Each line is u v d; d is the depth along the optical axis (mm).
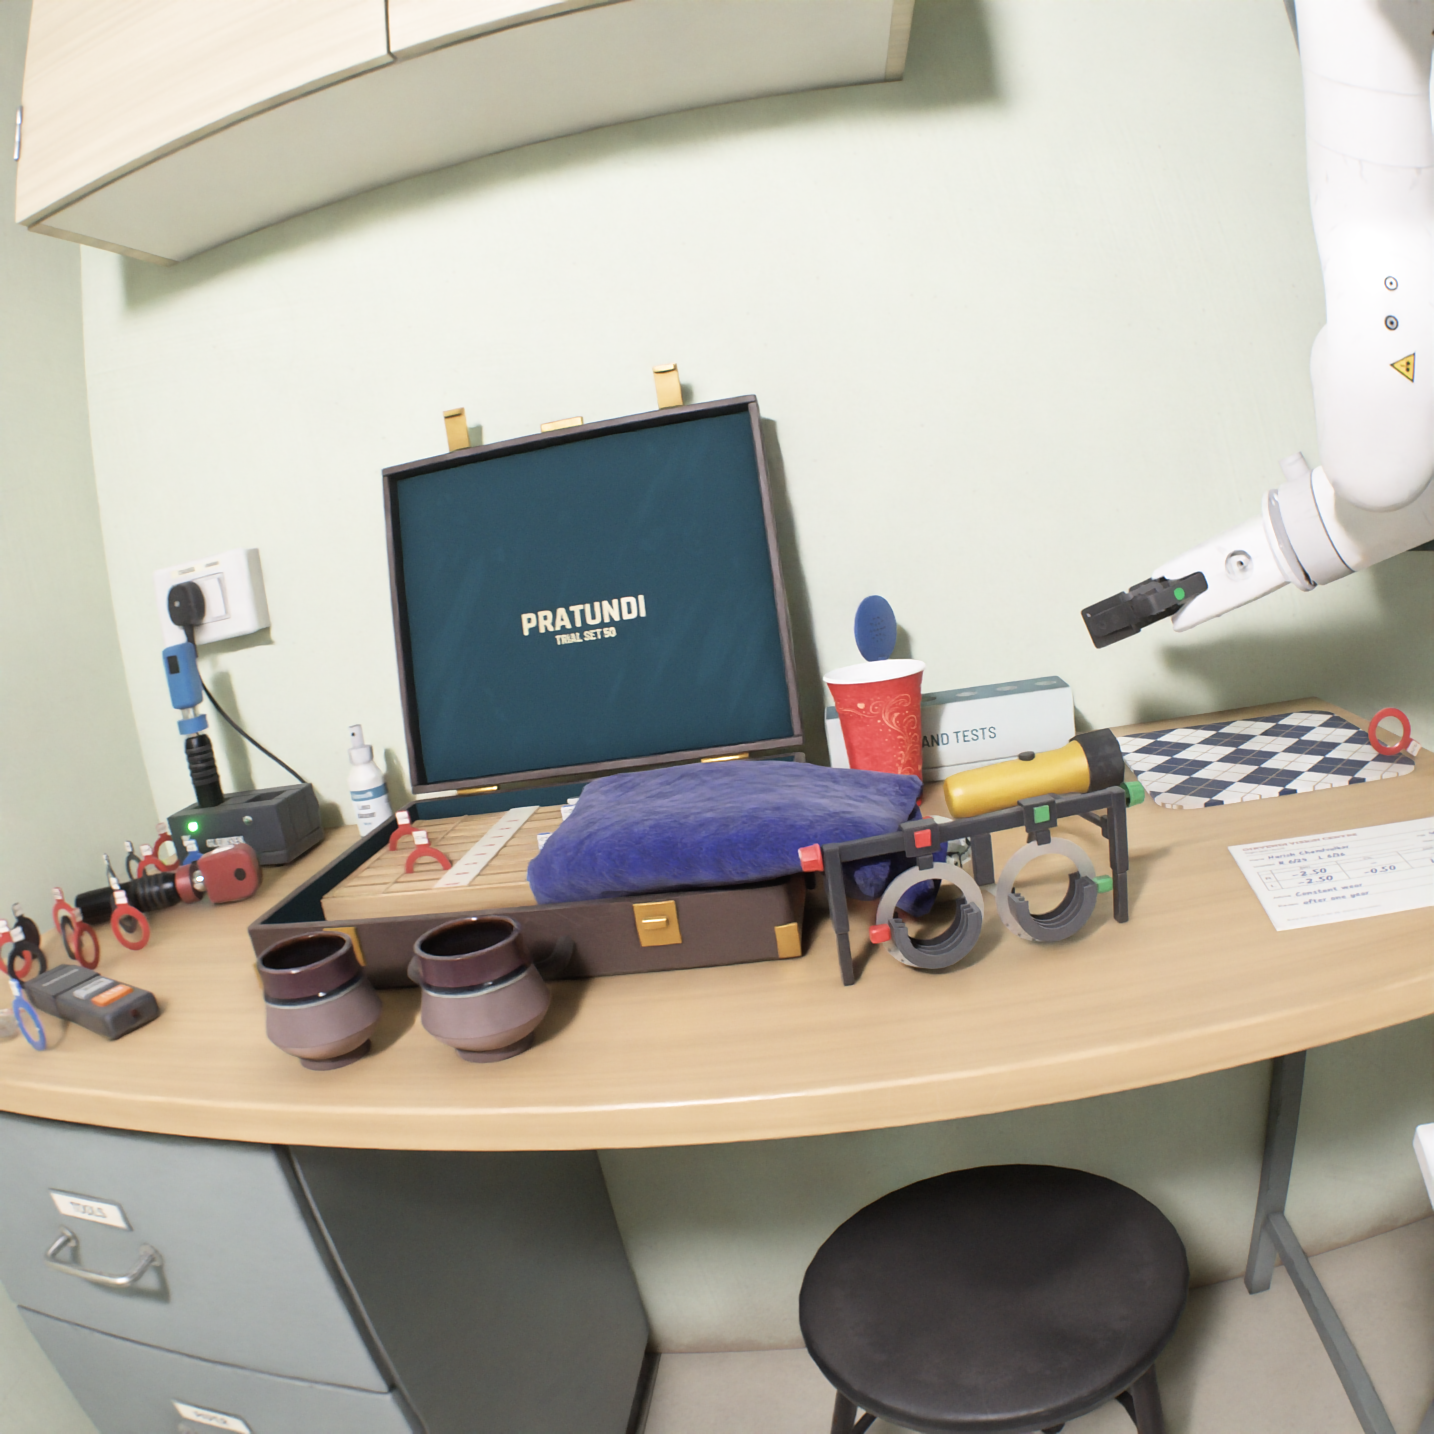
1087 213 849
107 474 977
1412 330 413
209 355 941
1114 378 880
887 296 883
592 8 617
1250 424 875
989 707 846
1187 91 809
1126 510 904
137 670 1019
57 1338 576
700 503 881
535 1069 478
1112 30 803
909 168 856
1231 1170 1034
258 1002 590
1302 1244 1052
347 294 919
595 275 900
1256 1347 935
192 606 932
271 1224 507
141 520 984
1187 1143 1030
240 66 621
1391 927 447
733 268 889
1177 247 847
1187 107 813
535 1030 521
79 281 929
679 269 893
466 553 904
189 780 1039
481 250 902
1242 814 652
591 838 571
